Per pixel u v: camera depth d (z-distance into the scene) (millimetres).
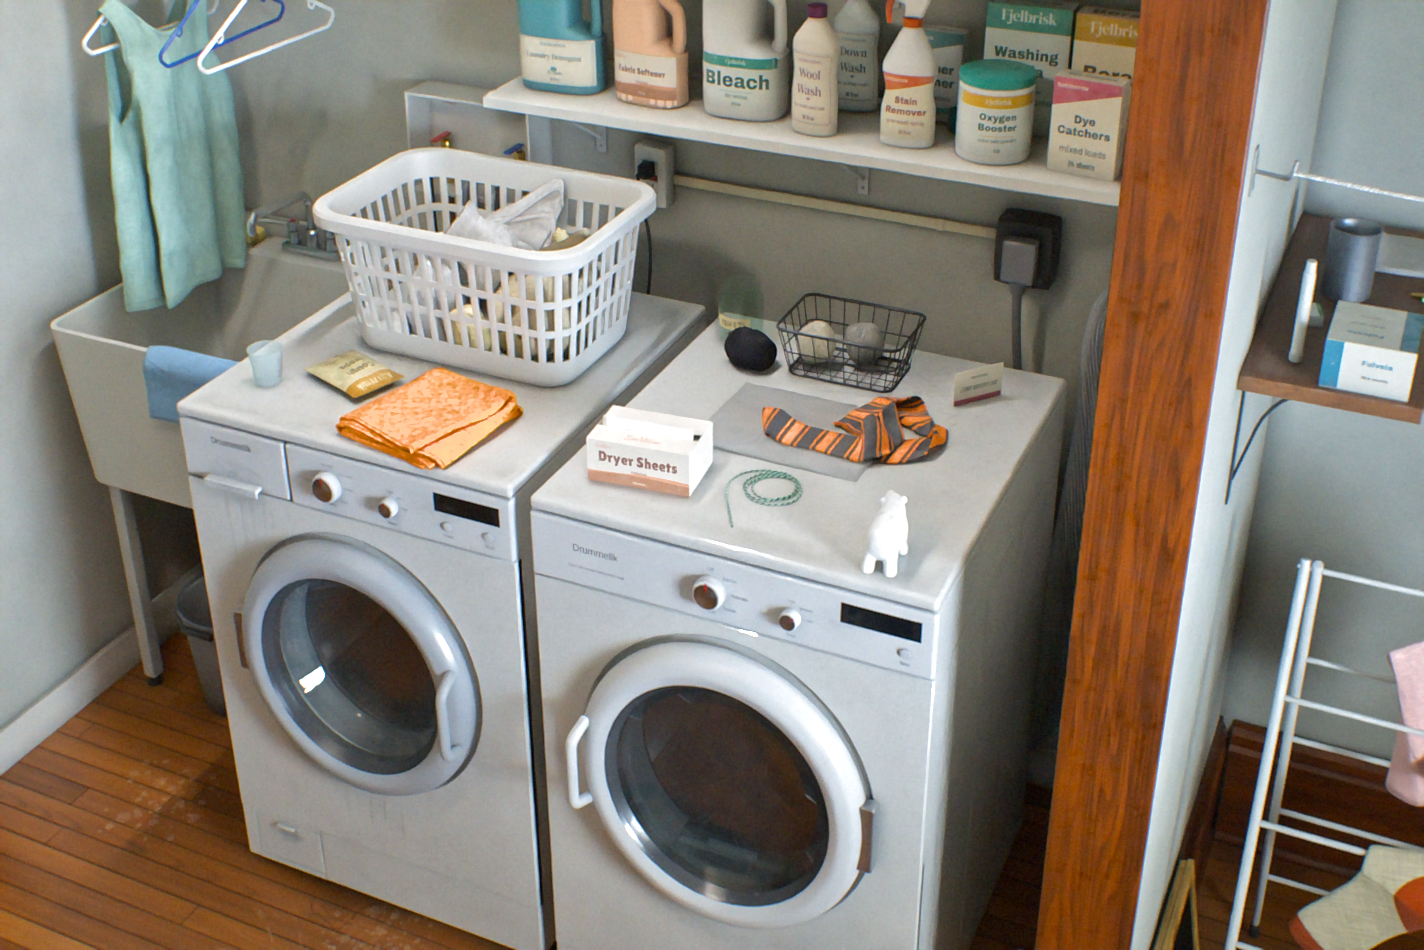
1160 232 1999
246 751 3256
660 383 2985
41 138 3433
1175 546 2163
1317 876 3368
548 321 2912
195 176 3562
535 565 2705
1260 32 1856
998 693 2940
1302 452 3059
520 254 2800
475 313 2940
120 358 3418
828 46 2859
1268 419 3048
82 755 3701
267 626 3023
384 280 3184
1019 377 3001
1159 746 2301
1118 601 2233
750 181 3313
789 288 3377
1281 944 3211
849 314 3343
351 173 3734
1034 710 3370
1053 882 2477
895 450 2766
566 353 2966
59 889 3347
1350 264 2508
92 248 3621
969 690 2707
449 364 3038
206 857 3424
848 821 2593
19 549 3591
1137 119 1955
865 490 2665
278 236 3885
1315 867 3381
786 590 2508
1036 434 2830
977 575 2604
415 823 3128
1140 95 1942
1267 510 3136
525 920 3111
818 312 3371
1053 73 2882
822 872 2663
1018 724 3185
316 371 2987
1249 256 2168
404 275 2967
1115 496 2170
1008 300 3183
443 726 2844
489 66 3462
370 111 3641
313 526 2910
